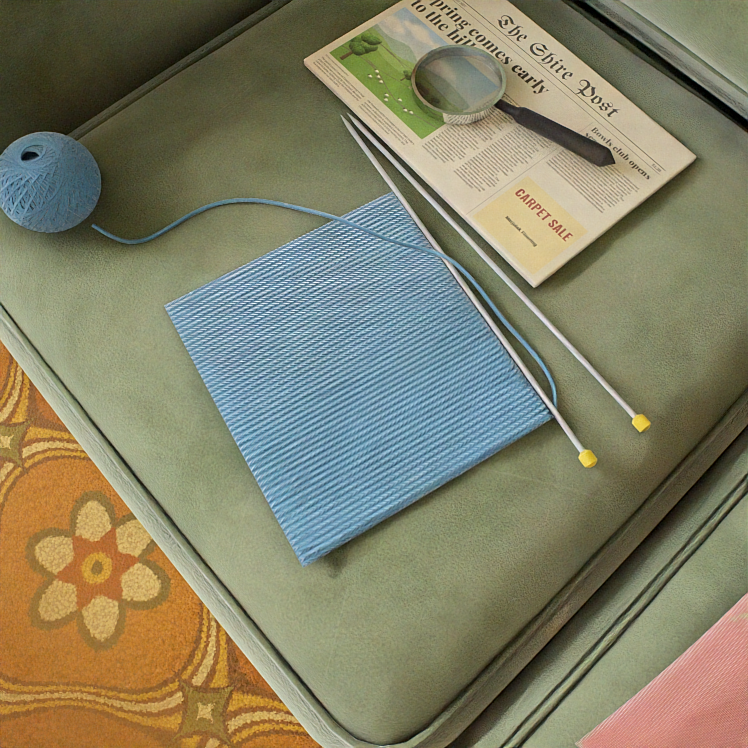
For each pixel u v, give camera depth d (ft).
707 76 1.880
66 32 1.832
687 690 1.124
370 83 1.908
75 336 1.700
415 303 1.676
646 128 1.852
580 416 1.591
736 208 1.789
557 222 1.744
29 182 1.591
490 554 1.477
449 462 1.536
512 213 1.754
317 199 1.801
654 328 1.670
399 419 1.571
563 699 1.471
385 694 1.434
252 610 1.528
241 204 1.794
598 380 1.599
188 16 2.094
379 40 1.965
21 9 1.664
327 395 1.592
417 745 1.439
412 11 2.007
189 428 1.611
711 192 1.807
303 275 1.704
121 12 1.912
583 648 1.505
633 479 1.585
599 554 1.574
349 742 1.435
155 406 1.637
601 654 1.498
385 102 1.883
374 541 1.489
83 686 2.717
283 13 2.097
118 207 1.793
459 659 1.458
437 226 1.792
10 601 2.833
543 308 1.689
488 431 1.560
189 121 1.897
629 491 1.580
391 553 1.478
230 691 2.713
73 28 1.839
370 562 1.478
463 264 1.744
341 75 1.918
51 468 3.037
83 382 1.683
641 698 1.159
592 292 1.705
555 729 1.429
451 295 1.682
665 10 1.738
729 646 1.154
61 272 1.735
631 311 1.684
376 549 1.484
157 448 1.619
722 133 1.889
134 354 1.667
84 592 2.848
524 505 1.524
